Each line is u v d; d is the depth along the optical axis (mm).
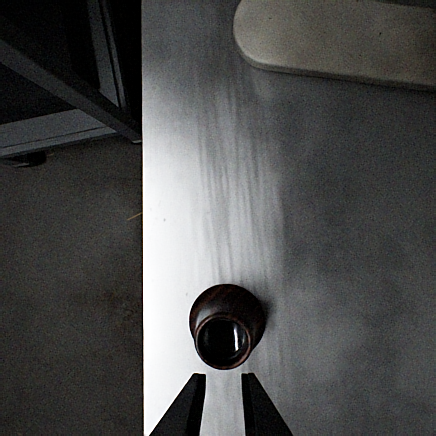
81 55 844
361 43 171
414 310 185
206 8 186
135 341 1123
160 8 188
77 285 1129
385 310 186
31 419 1154
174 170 190
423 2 179
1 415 1161
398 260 185
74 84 594
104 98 729
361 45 171
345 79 179
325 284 187
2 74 790
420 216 183
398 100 182
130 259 1114
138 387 1128
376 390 188
